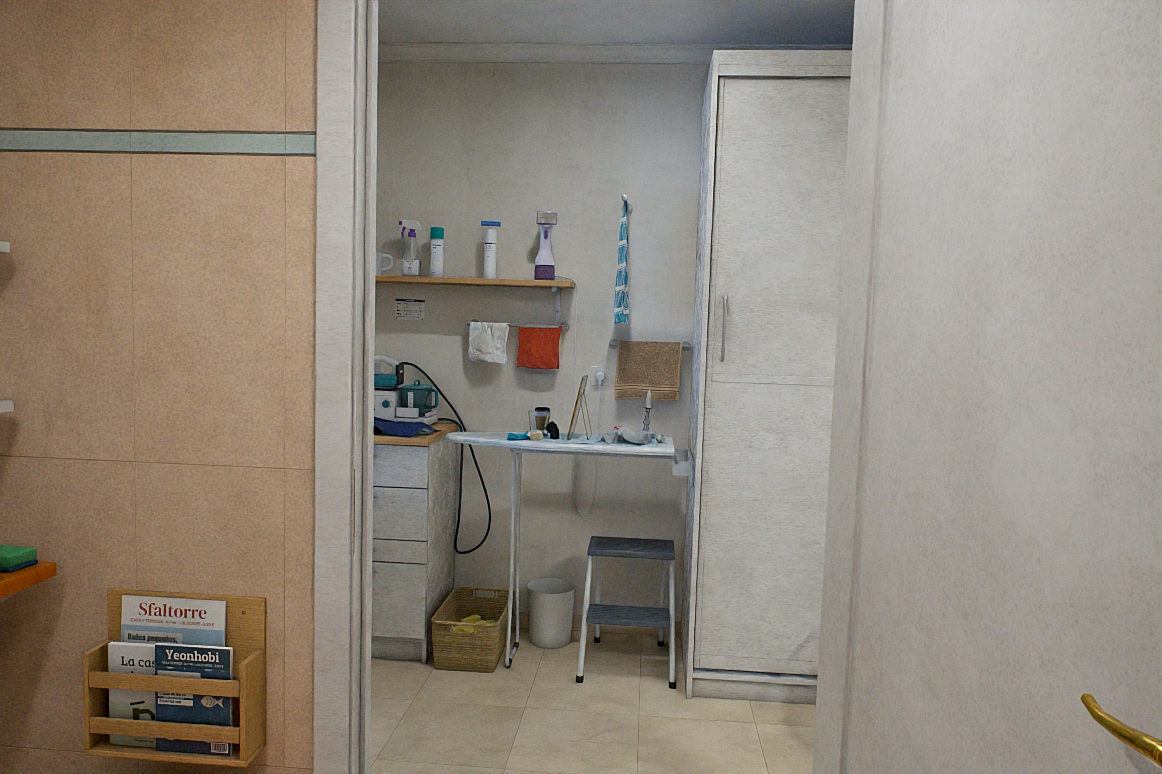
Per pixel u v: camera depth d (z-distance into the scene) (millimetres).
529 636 3462
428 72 3476
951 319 1080
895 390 1231
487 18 3118
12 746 1663
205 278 1555
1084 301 831
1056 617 862
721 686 2986
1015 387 941
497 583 3623
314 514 1574
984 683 987
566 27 3186
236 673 1598
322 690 1585
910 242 1195
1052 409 876
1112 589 784
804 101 2805
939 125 1122
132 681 1538
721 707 2921
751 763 2551
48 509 1616
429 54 3454
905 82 1222
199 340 1565
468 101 3472
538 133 3459
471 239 3516
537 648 3399
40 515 1619
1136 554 755
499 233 3504
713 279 2872
